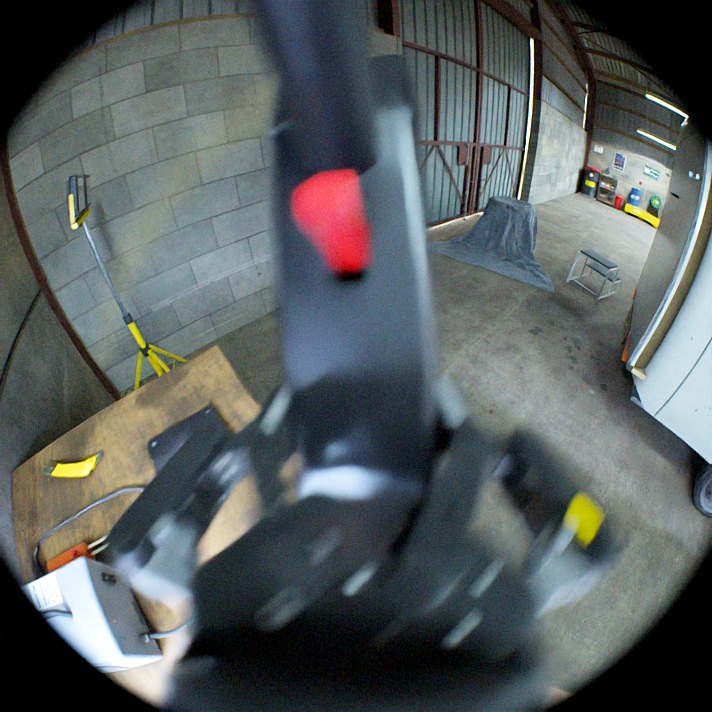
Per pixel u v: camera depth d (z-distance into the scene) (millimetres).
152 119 1082
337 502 71
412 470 102
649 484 1022
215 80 1164
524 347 1935
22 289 760
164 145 1222
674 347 849
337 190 61
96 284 1340
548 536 59
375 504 70
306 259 98
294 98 63
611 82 4276
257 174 1710
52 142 727
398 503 70
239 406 555
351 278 142
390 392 100
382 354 99
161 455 456
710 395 657
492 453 90
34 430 579
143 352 1264
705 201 481
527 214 2774
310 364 102
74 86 614
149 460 456
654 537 788
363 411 102
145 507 62
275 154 95
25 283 799
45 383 778
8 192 608
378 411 101
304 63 51
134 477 426
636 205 5861
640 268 3093
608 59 3171
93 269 1290
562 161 5390
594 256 2285
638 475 1086
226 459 93
